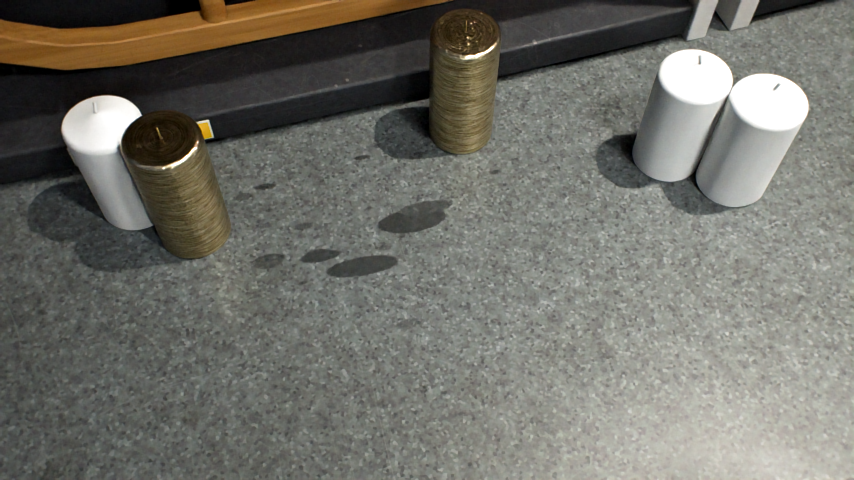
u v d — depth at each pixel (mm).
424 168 973
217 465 791
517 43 1007
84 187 953
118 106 840
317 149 985
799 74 1051
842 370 849
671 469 794
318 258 907
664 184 964
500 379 838
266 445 801
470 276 899
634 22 1029
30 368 840
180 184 808
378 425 812
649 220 938
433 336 861
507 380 837
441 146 983
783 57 1066
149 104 951
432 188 958
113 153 824
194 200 834
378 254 912
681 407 826
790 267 909
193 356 848
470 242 921
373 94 992
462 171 971
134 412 817
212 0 944
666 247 920
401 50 999
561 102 1027
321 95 969
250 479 785
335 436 806
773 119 846
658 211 945
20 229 923
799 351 859
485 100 923
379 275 898
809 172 974
